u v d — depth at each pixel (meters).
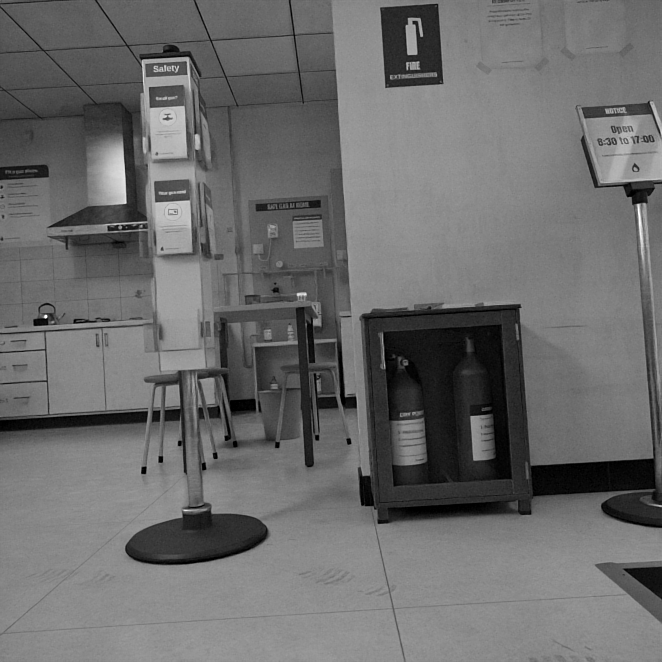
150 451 3.544
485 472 1.883
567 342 2.084
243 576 1.493
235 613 1.286
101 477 2.857
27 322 5.643
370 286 2.092
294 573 1.491
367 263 2.094
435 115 2.107
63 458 3.490
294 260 5.638
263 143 5.690
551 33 2.114
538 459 2.074
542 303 2.088
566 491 2.059
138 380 5.050
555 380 2.081
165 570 1.569
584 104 2.107
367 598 1.319
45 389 5.051
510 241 2.095
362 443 2.077
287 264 5.637
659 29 2.113
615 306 2.087
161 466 3.042
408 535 1.726
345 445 3.325
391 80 2.108
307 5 4.063
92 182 5.384
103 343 5.060
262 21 4.226
